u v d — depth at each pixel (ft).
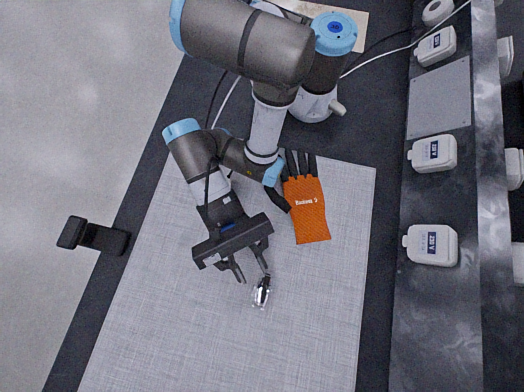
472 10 1.887
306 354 1.485
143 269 1.630
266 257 1.656
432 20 2.066
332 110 1.855
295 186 1.762
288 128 1.961
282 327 1.529
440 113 1.780
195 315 1.548
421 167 1.673
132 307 1.560
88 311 1.556
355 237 1.698
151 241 1.685
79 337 1.512
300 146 1.913
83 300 1.575
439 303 1.392
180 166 1.267
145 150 1.898
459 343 1.269
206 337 1.511
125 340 1.503
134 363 1.467
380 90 2.075
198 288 1.595
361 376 1.455
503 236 1.366
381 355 1.488
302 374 1.454
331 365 1.469
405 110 2.015
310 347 1.497
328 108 1.882
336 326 1.532
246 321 1.538
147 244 1.679
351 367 1.466
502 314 1.247
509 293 1.277
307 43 0.831
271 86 0.955
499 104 1.629
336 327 1.530
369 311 1.561
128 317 1.543
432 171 1.671
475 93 1.655
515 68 2.150
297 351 1.490
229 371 1.457
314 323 1.536
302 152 1.849
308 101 1.800
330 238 1.662
